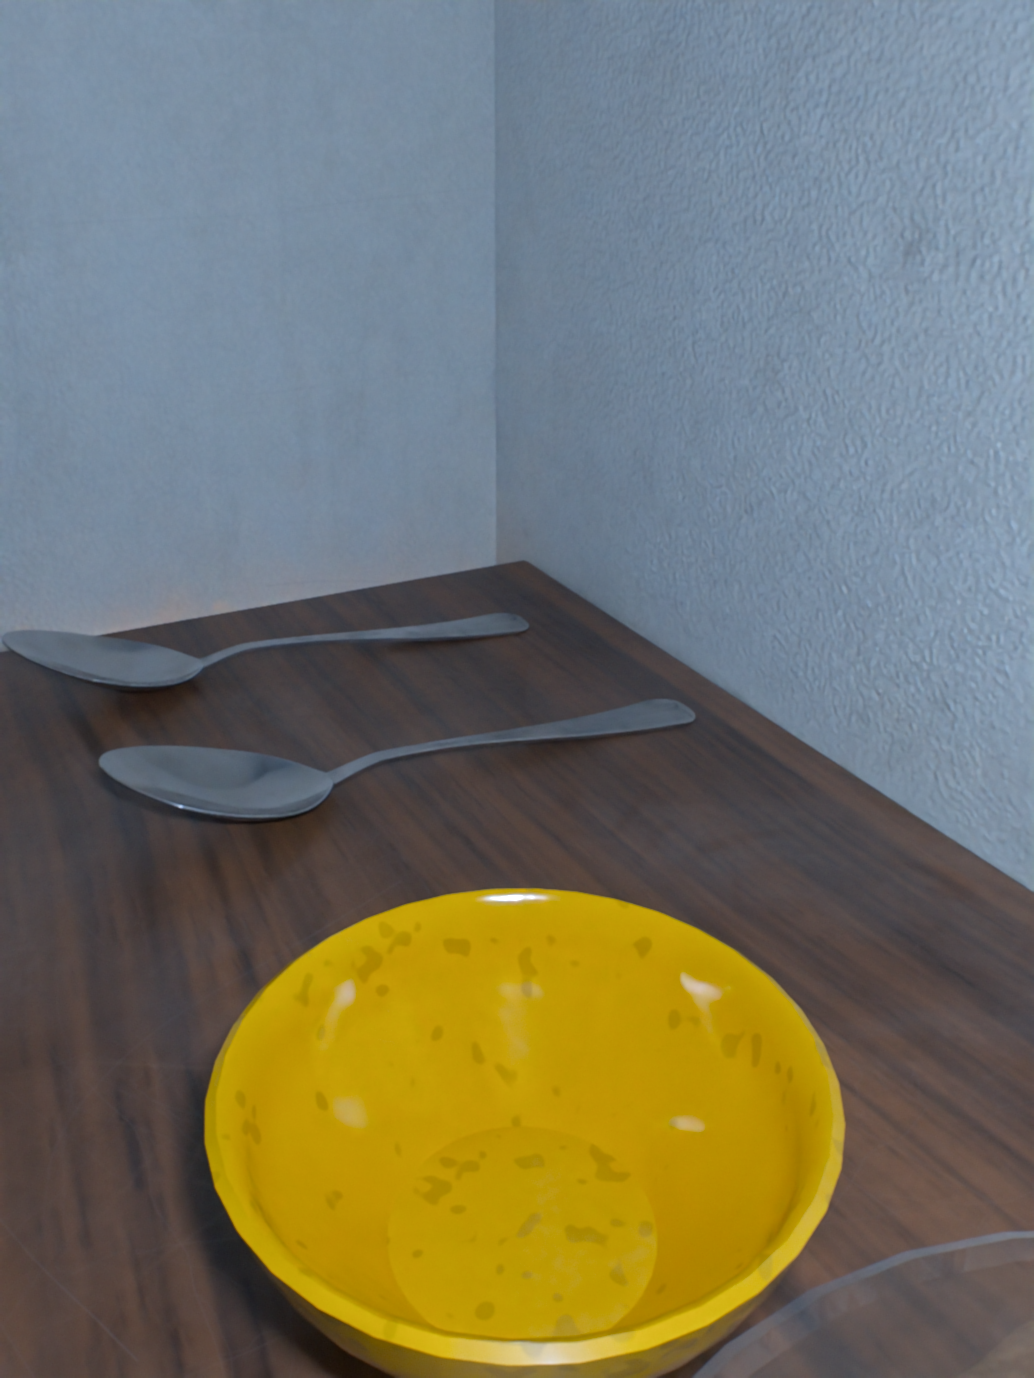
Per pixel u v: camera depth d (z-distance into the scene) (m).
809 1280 0.223
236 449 0.529
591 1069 0.249
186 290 0.493
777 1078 0.220
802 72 0.356
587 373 0.498
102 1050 0.276
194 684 0.448
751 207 0.388
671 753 0.402
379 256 0.524
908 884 0.336
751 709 0.432
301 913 0.323
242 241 0.495
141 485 0.516
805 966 0.304
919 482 0.348
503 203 0.532
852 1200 0.239
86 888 0.333
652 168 0.431
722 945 0.238
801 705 0.417
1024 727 0.332
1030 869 0.340
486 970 0.255
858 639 0.384
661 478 0.465
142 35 0.450
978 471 0.328
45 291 0.469
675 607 0.475
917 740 0.370
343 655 0.472
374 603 0.521
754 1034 0.228
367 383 0.545
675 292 0.433
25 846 0.351
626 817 0.367
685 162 0.413
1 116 0.439
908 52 0.320
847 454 0.372
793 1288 0.222
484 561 0.611
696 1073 0.237
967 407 0.327
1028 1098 0.264
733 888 0.334
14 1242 0.230
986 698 0.342
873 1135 0.254
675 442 0.452
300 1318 0.216
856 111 0.341
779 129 0.369
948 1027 0.284
